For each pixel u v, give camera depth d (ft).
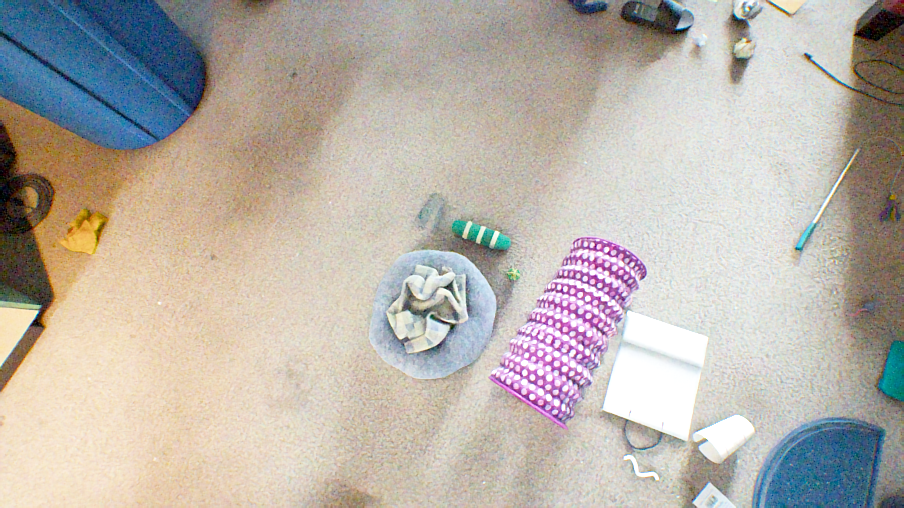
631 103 4.285
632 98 4.298
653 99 4.280
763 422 3.462
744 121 4.155
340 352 3.829
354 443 3.622
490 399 3.643
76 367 3.950
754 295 3.725
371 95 4.506
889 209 3.811
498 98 4.398
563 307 3.096
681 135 4.160
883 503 3.226
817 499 3.277
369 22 4.754
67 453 3.754
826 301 3.673
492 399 3.642
